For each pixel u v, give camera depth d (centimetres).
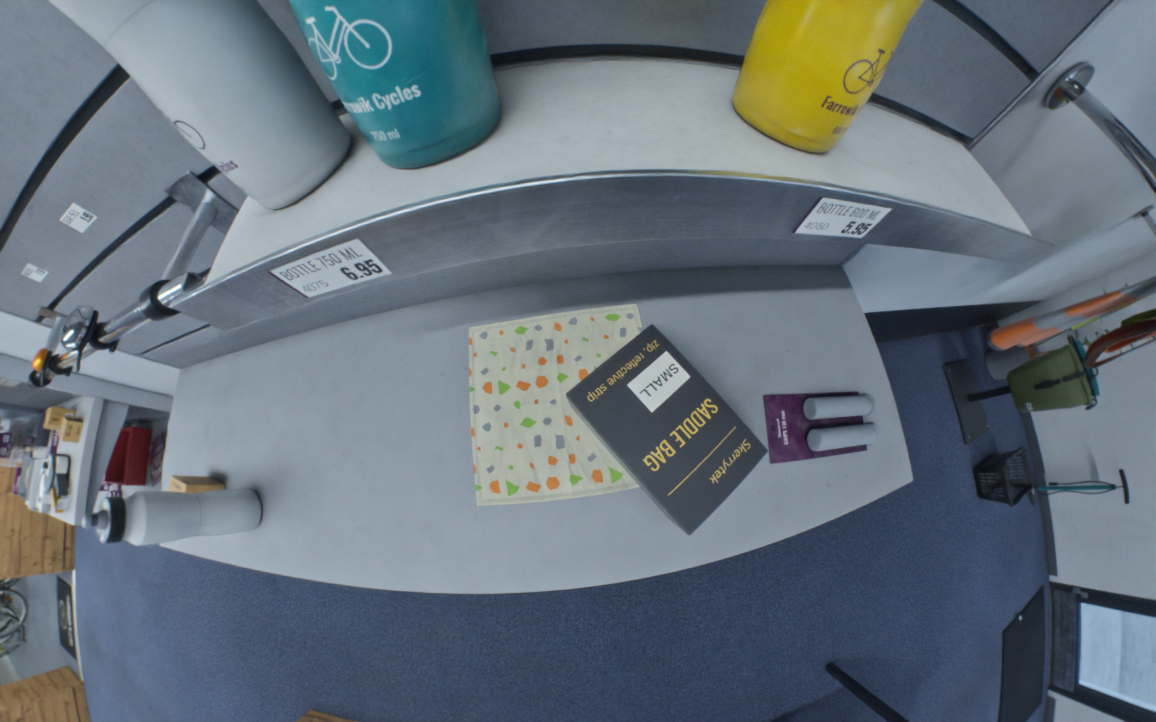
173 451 32.3
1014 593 83.8
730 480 28.5
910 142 15.5
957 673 73.5
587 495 35.0
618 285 43.9
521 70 14.9
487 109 10.7
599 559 32.7
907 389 128.6
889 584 96.9
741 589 101.0
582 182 9.3
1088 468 70.9
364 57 5.9
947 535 102.1
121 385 37.4
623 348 32.7
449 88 8.5
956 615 86.2
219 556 27.7
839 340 42.3
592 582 31.8
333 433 36.1
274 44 5.6
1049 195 23.8
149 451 59.1
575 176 9.2
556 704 84.5
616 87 14.0
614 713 83.4
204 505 22.2
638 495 35.2
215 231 17.6
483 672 87.9
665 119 12.8
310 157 9.9
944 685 72.4
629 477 35.7
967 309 96.5
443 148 10.7
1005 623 78.2
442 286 39.7
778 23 7.8
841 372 40.5
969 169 16.0
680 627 96.5
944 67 11.7
